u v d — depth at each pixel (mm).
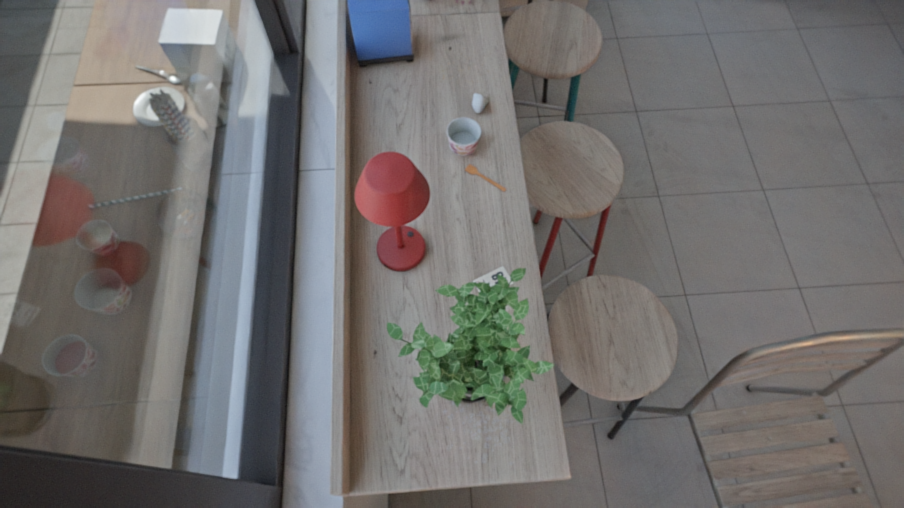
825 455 1502
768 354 1282
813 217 2301
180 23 745
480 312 768
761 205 2323
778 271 2198
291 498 951
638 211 2305
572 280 2172
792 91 2580
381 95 1212
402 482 884
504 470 893
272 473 934
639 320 1319
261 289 1009
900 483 1878
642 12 2783
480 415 929
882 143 2461
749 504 1843
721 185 2363
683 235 2260
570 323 1313
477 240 1066
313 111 1299
